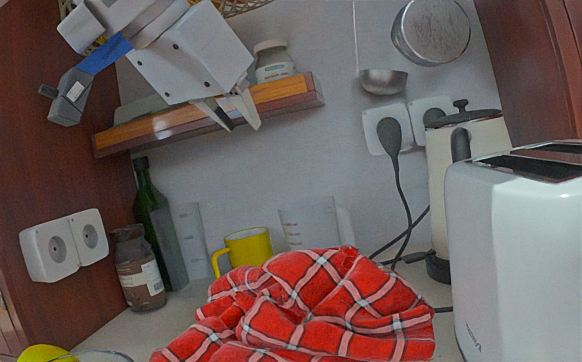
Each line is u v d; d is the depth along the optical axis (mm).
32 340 408
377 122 663
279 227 754
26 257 439
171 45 324
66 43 606
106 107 722
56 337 457
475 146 462
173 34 310
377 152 668
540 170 250
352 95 706
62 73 591
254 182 752
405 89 689
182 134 640
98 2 280
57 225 481
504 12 520
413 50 595
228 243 653
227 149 754
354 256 426
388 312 394
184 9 331
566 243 145
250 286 441
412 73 684
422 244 698
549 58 419
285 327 353
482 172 259
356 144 714
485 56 656
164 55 343
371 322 363
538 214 161
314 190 735
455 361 315
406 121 655
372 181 716
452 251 315
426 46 590
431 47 590
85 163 630
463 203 266
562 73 394
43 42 540
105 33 309
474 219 241
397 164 650
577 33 375
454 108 678
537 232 161
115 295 632
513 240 180
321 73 711
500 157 322
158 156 780
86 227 568
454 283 320
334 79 708
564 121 420
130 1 284
